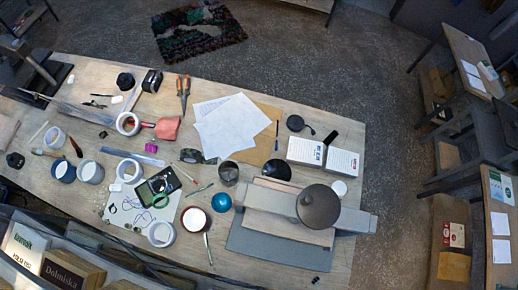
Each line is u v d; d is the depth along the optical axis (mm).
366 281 1534
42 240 632
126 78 958
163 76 1040
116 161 869
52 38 2342
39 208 1517
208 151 920
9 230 644
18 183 772
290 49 2438
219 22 2516
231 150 926
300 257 755
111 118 918
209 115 987
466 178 1309
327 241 694
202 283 1008
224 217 822
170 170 846
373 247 1648
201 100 1017
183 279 974
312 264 747
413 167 1972
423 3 2483
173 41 2339
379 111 2201
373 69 2449
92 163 803
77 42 2316
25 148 842
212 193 855
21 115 909
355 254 1620
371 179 1888
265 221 708
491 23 2229
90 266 618
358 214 564
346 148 978
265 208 555
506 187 1102
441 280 1346
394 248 1650
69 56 1088
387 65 2512
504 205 1047
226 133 955
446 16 2488
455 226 1531
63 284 529
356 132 1017
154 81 967
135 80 1018
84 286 539
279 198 568
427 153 2052
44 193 774
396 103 2273
